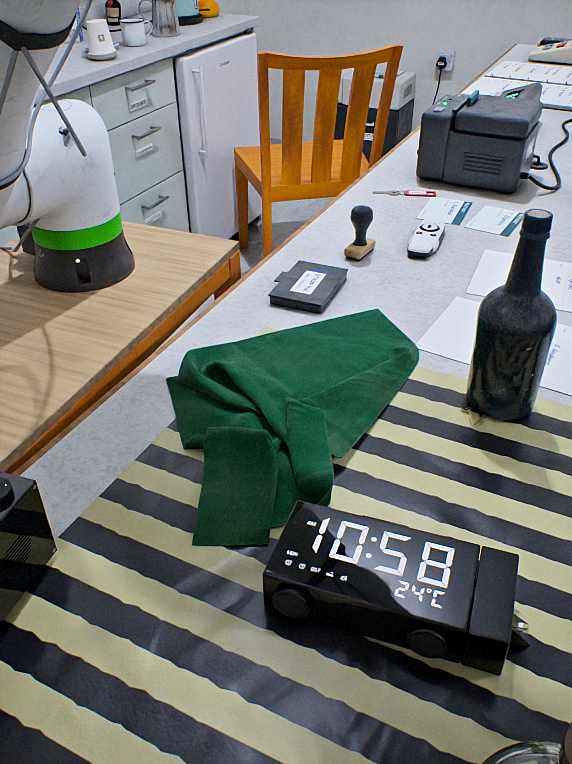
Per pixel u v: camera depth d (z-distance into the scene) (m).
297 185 2.614
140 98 2.445
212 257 1.150
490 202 1.247
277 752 0.474
